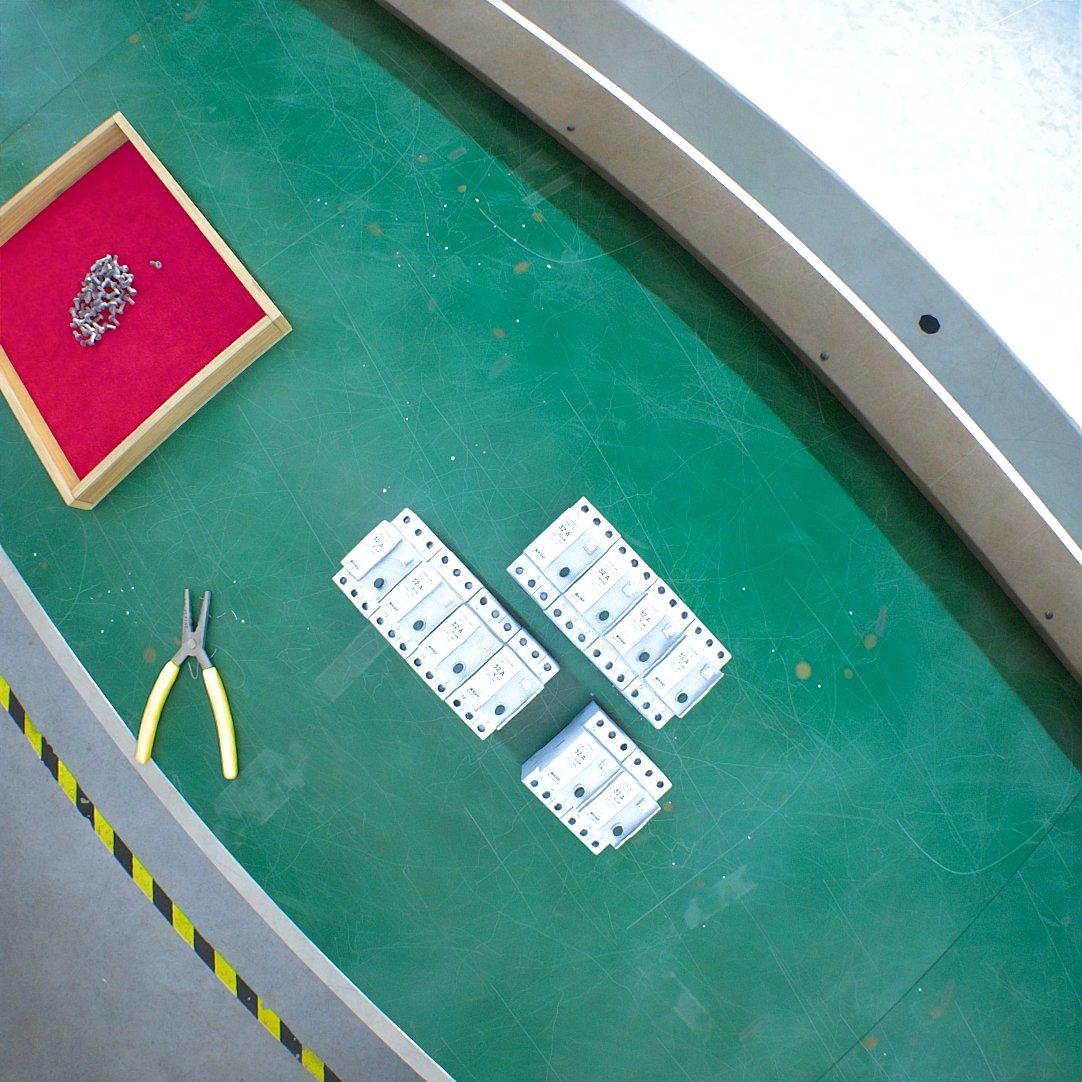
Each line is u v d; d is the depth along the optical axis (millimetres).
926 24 175
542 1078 448
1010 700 480
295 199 533
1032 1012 448
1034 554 482
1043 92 172
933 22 175
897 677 483
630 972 458
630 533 497
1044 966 452
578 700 484
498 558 496
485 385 511
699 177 521
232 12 562
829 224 182
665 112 199
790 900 464
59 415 505
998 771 473
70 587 494
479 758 479
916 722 479
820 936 460
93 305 512
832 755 477
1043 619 476
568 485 502
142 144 508
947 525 497
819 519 498
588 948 461
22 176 542
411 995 456
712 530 497
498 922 464
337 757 479
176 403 479
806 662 486
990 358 168
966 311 163
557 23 201
